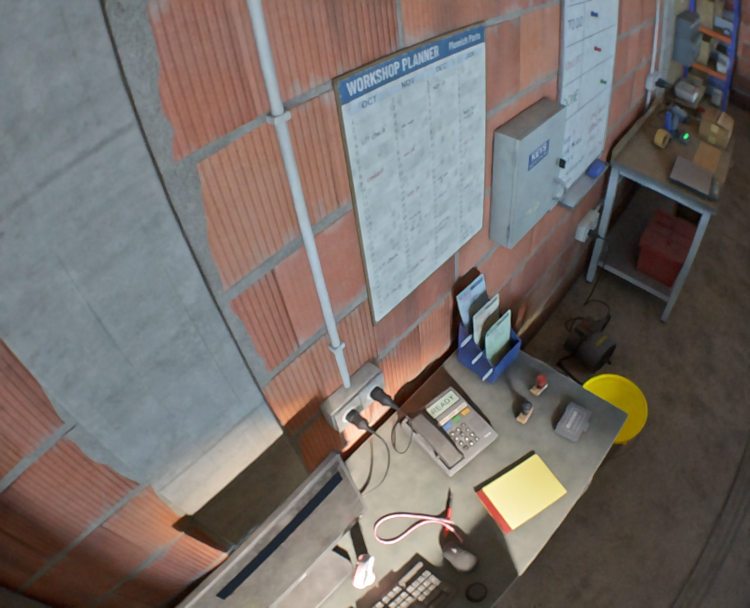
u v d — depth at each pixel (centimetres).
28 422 56.0
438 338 151.0
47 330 52.2
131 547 85.2
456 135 104.6
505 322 142.8
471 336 145.2
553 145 130.9
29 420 56.0
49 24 34.6
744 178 335.2
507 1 95.5
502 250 158.4
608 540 168.9
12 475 55.6
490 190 132.2
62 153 44.3
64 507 66.6
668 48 239.0
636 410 172.2
